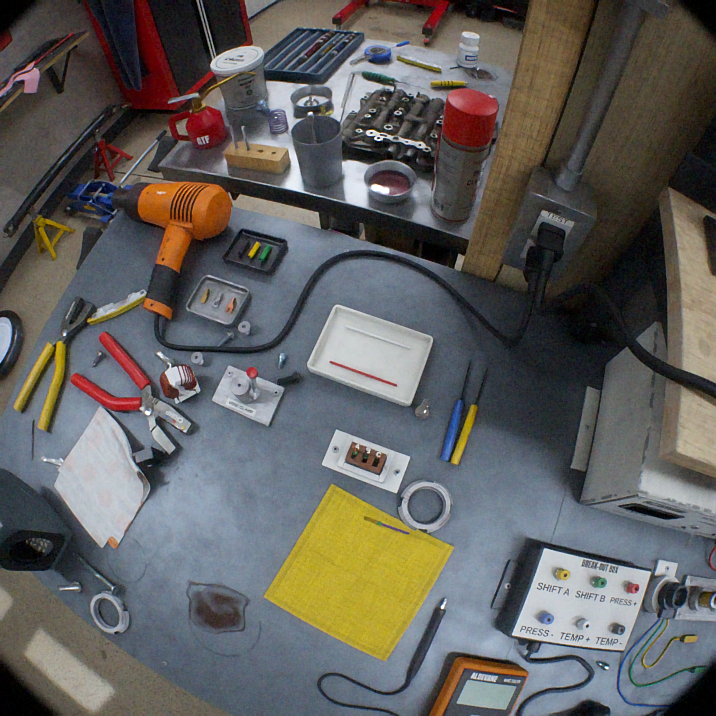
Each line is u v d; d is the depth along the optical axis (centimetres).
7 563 30.8
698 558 38.0
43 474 45.9
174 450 46.4
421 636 38.3
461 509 44.0
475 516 43.6
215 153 68.5
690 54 17.9
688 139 24.5
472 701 31.6
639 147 28.4
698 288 21.6
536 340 51.9
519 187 39.8
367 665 37.0
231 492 45.5
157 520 44.0
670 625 34.7
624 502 35.1
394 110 68.4
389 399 48.5
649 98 23.7
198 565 41.9
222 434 48.3
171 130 66.7
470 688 32.3
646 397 35.5
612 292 40.6
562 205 33.6
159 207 54.9
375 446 45.6
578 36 22.3
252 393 46.7
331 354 51.7
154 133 211.2
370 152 64.5
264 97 74.5
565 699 32.8
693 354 19.7
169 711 96.1
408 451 47.0
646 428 33.5
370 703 34.9
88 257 60.5
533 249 39.5
